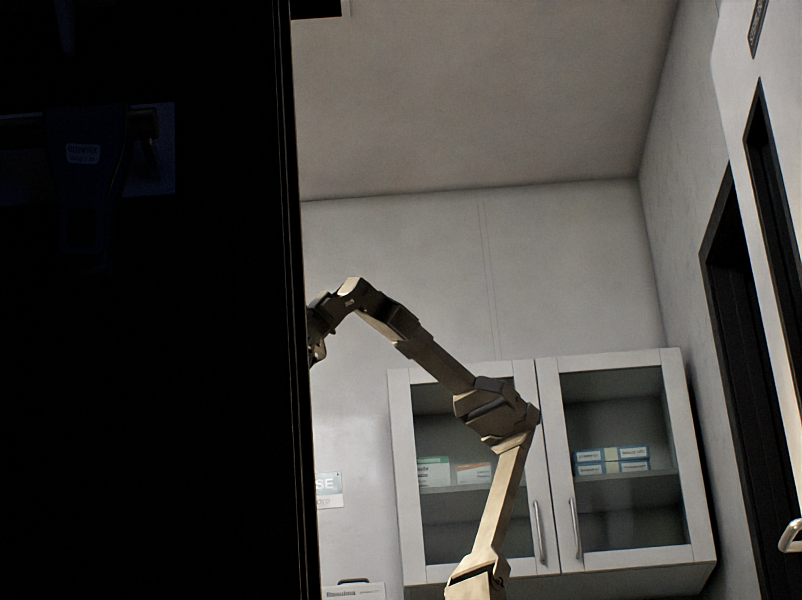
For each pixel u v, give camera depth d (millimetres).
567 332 4613
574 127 4567
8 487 1691
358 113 4413
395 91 4329
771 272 2721
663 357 4222
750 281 3892
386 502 4380
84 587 1639
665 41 4212
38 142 1787
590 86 4381
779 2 2496
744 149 2846
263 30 1949
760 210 2766
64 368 1755
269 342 1752
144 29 1969
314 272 4716
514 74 4299
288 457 1689
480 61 4231
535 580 3986
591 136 4619
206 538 1662
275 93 1905
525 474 4076
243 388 1727
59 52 1954
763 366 3785
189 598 1632
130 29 1969
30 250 1825
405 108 4409
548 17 4075
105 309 1788
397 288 4687
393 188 4802
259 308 1772
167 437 1715
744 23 2761
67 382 1747
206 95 1921
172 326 1777
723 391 3825
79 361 1759
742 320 3829
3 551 1658
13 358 1762
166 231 1834
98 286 1802
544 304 4656
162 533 1665
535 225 4780
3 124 1784
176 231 1834
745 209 2899
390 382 4200
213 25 1970
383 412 4505
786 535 2505
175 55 1949
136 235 1832
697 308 4109
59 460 1705
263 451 1692
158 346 1766
